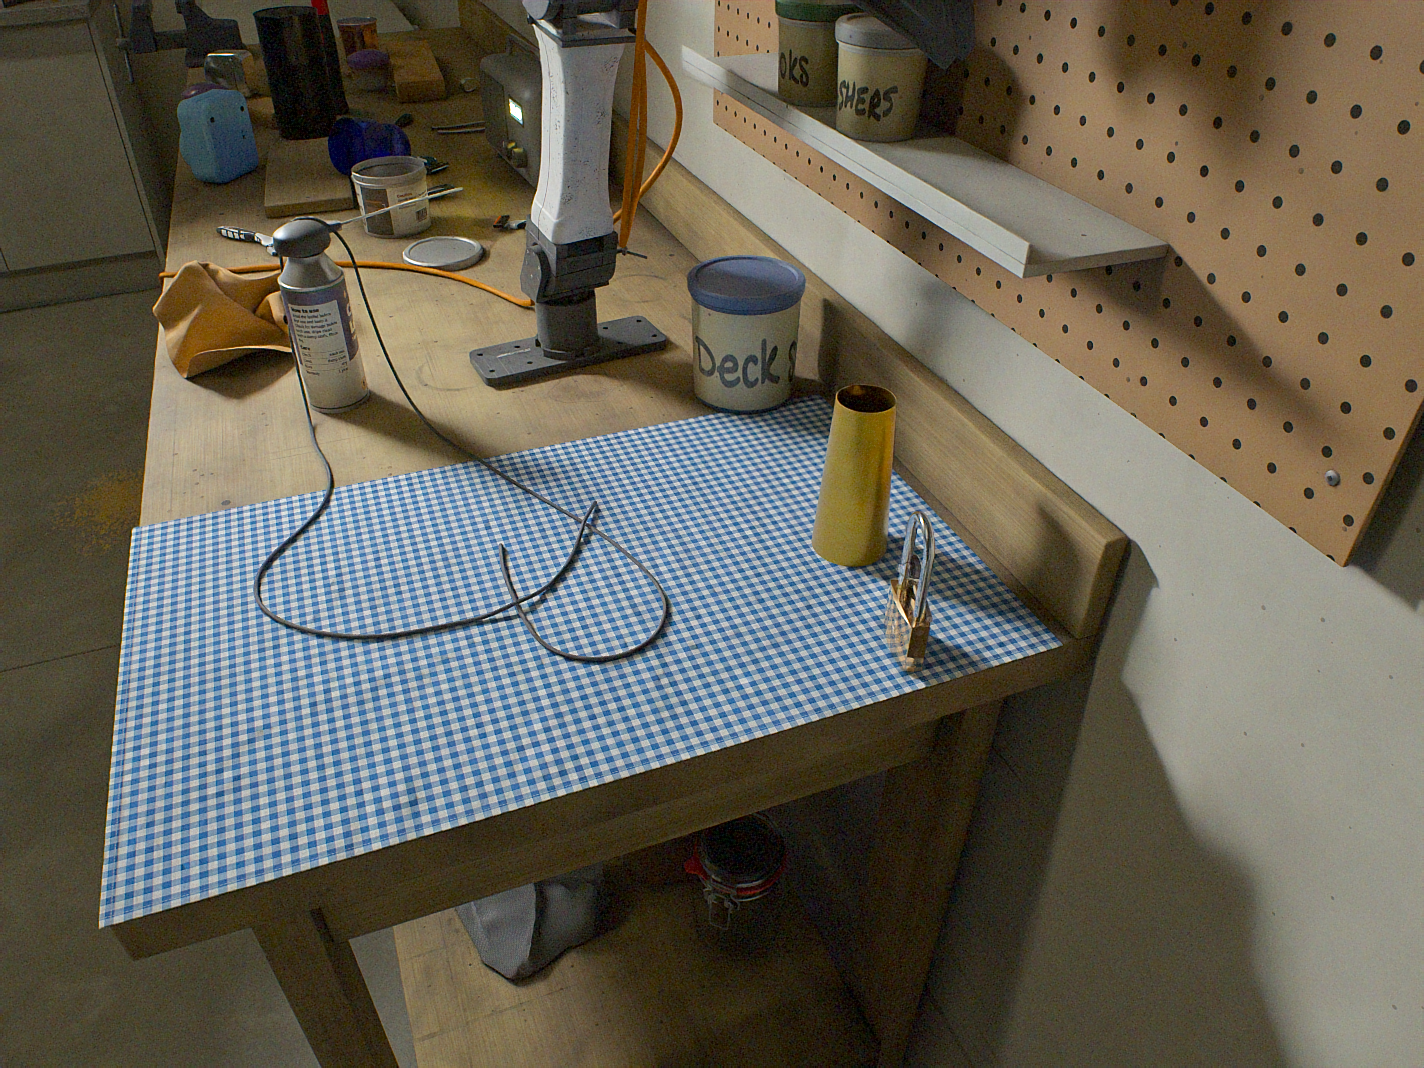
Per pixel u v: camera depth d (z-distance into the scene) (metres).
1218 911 0.674
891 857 1.015
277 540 0.807
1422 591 0.488
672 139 0.974
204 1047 1.364
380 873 0.590
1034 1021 0.941
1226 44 0.498
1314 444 0.504
